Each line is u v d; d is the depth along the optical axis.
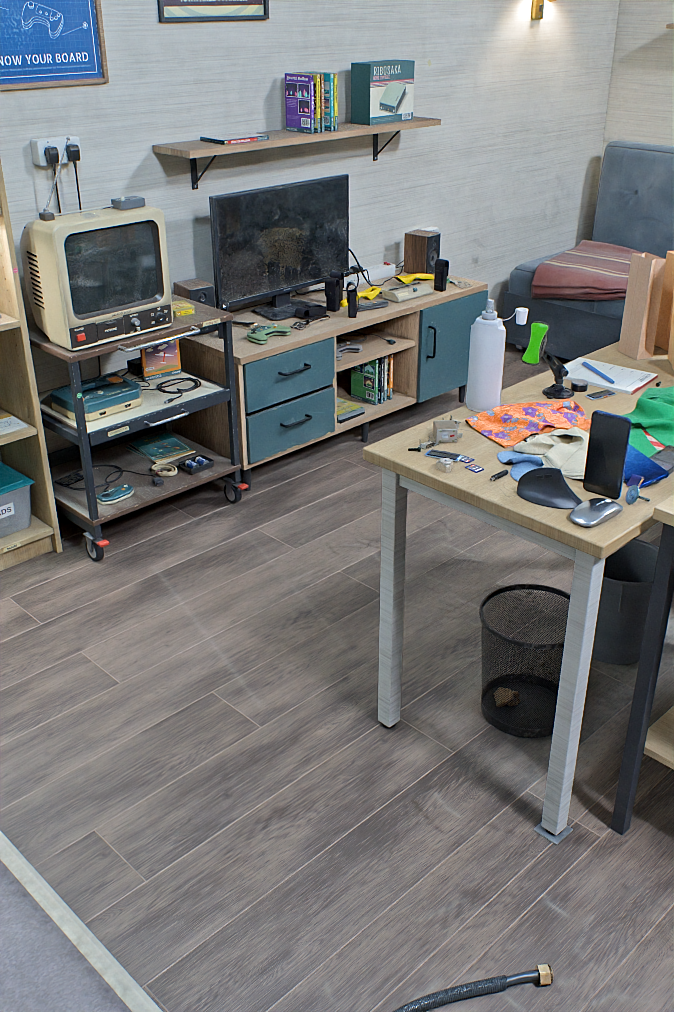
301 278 3.653
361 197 3.971
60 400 2.984
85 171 3.089
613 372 2.418
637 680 1.906
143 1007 1.726
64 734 2.362
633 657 2.595
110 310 2.798
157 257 2.851
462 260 4.564
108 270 2.753
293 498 3.452
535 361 2.190
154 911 1.909
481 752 2.305
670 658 2.627
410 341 3.835
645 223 4.790
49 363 3.228
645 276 2.435
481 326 2.116
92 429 2.909
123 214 2.719
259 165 3.558
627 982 1.772
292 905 1.921
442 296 3.835
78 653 2.650
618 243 4.920
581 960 1.812
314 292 3.887
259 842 2.063
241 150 3.231
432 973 1.788
